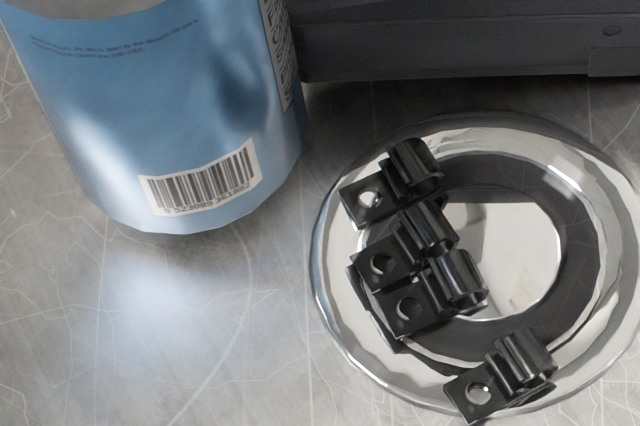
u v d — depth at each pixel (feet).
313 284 1.183
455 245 1.178
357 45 1.181
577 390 1.149
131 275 1.188
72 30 0.892
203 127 1.031
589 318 1.176
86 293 1.181
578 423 1.141
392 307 1.163
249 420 1.137
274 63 1.054
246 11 0.964
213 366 1.156
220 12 0.936
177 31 0.920
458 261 1.147
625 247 1.201
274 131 1.112
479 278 1.149
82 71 0.938
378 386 1.149
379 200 1.221
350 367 1.157
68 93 0.973
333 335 1.164
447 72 1.227
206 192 1.109
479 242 1.192
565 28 1.173
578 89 1.270
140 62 0.933
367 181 1.216
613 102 1.265
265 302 1.180
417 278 1.180
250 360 1.158
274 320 1.173
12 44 0.959
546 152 1.238
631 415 1.144
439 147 1.239
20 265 1.191
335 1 1.135
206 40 0.946
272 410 1.141
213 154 1.068
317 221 1.206
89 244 1.200
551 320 1.176
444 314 1.161
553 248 1.193
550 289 1.182
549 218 1.205
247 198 1.150
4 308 1.174
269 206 1.217
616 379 1.156
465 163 1.235
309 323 1.173
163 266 1.192
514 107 1.261
